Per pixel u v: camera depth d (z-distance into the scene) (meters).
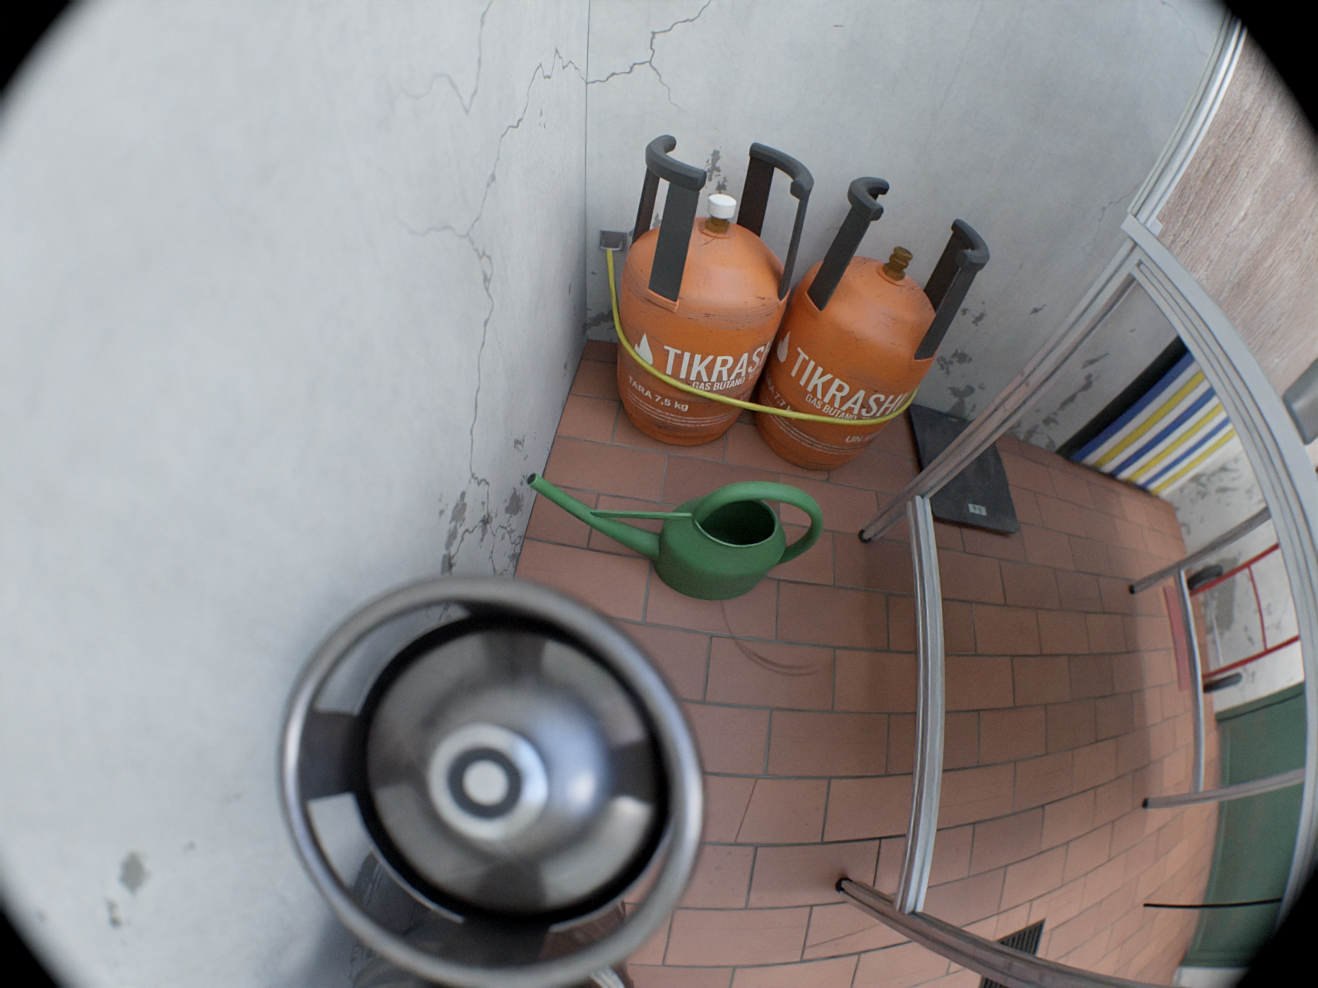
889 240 0.708
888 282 0.613
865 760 0.661
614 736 0.239
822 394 0.742
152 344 0.102
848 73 0.446
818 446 0.850
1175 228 0.185
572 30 0.396
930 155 0.528
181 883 0.086
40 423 0.053
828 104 0.506
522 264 0.532
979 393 0.992
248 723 0.178
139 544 0.110
